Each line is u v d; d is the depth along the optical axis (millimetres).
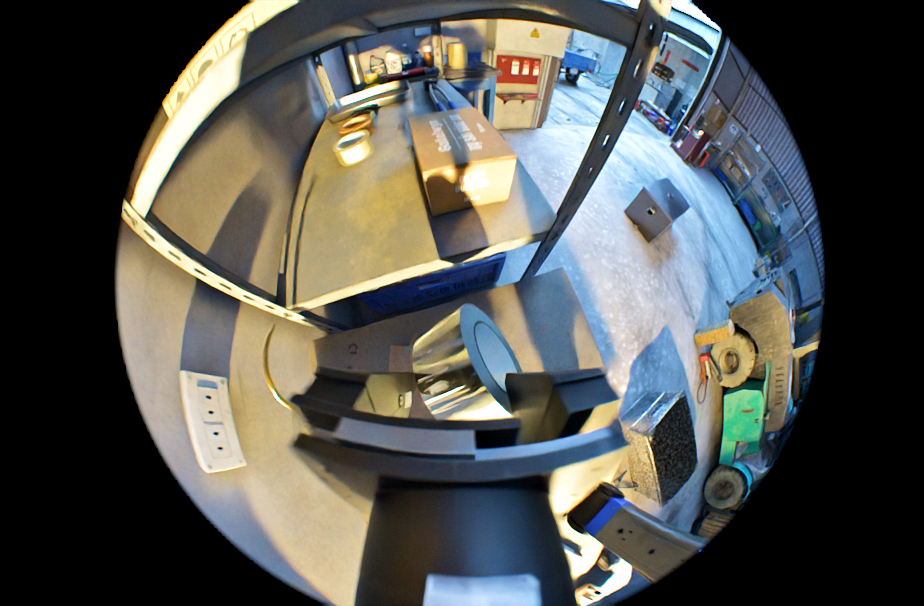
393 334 370
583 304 1264
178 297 83
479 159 264
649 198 1266
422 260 316
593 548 146
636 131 2467
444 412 135
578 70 2759
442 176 271
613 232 1495
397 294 569
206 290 142
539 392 84
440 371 141
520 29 831
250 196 256
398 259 316
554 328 374
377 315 675
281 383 259
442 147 277
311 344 355
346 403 57
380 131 479
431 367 146
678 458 514
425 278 521
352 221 348
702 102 1261
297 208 372
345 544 125
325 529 125
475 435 50
